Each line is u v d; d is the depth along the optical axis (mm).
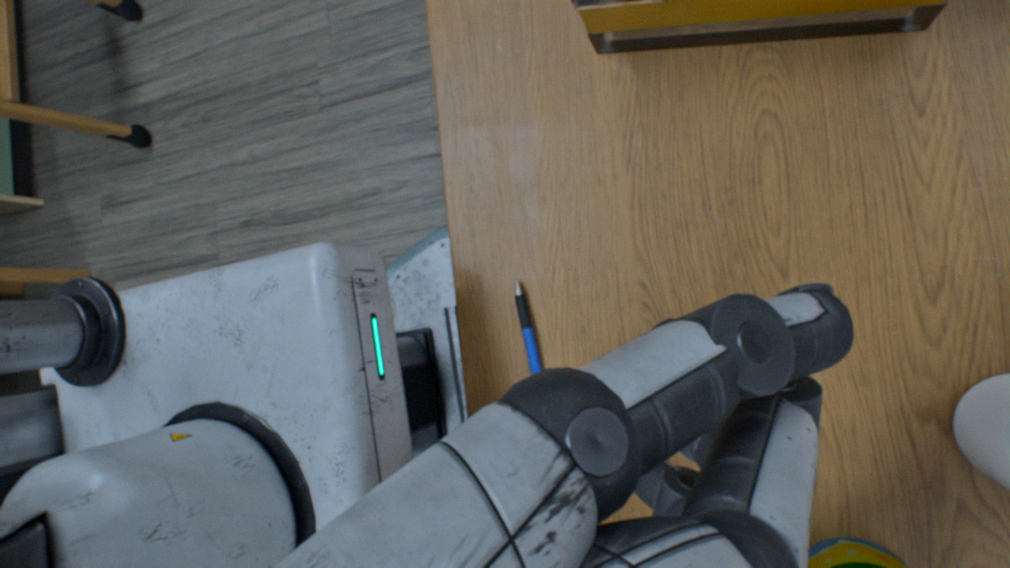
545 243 474
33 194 1900
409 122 1392
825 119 402
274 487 362
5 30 1389
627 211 450
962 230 373
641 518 102
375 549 81
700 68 432
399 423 411
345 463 365
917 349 381
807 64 406
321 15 1489
